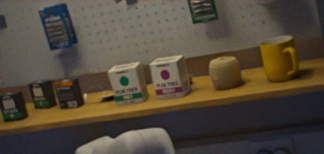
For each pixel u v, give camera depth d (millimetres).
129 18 2103
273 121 2111
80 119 1978
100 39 2145
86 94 2218
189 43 2075
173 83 1939
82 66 2184
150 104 1947
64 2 2184
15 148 2367
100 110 2004
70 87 2075
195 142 2100
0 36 2230
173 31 2078
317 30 1970
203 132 2178
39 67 2223
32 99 2181
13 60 2240
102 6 2115
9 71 2254
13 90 2311
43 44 2199
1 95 2103
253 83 1913
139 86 1971
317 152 1979
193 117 2173
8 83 2266
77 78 2090
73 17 2149
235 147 2038
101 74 2216
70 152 2317
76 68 2191
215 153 2059
